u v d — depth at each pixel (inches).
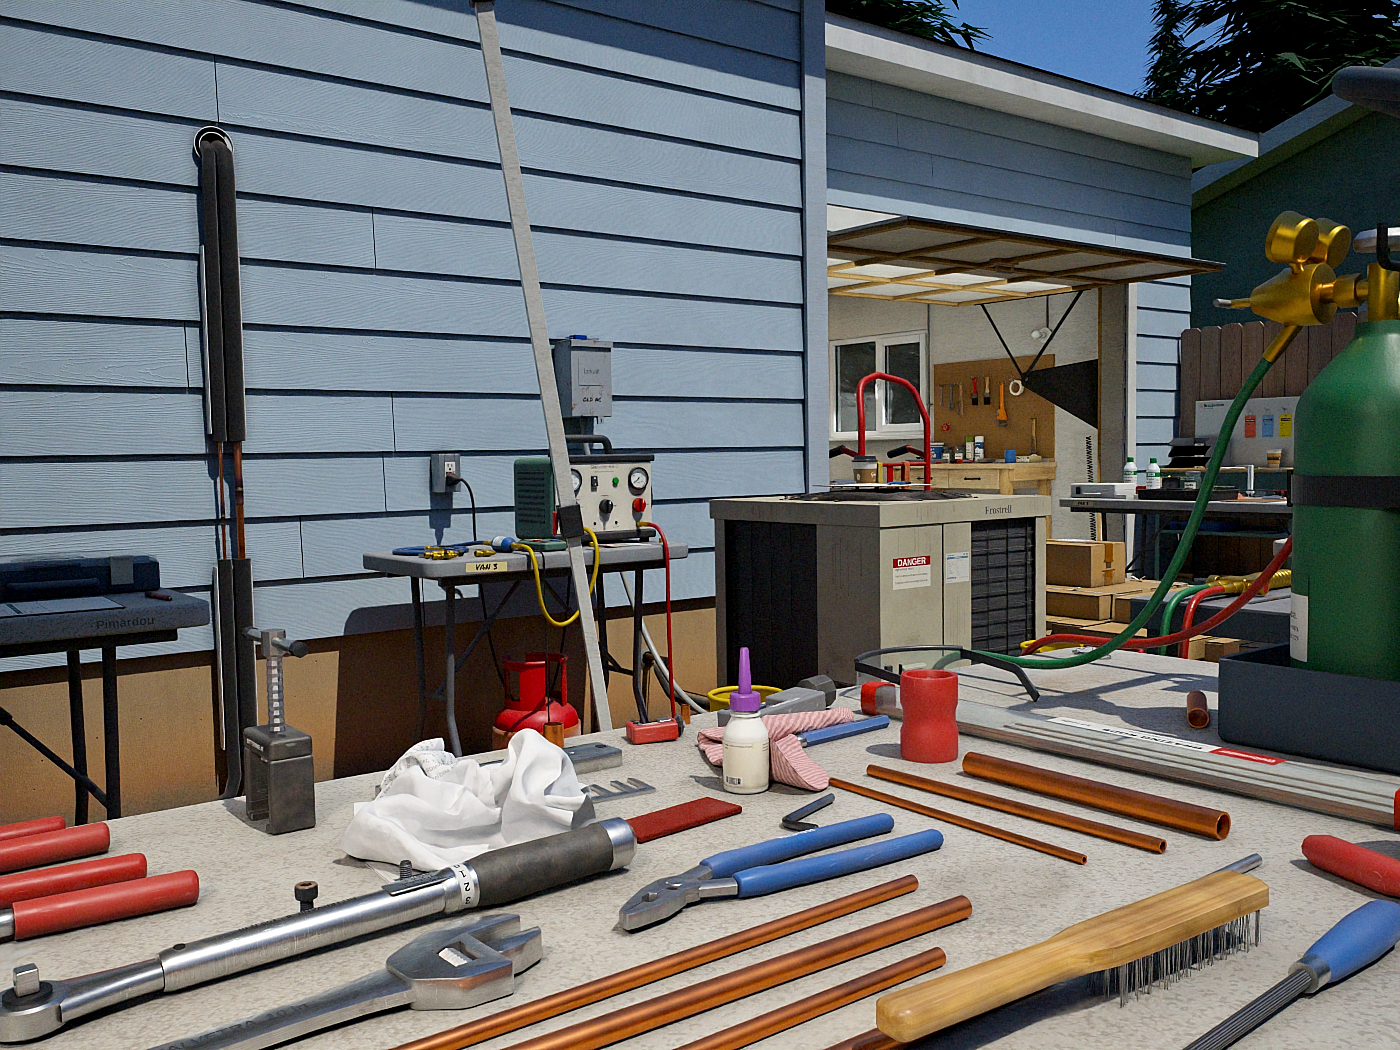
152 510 126.74
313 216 135.95
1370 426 39.11
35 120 118.94
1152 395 318.50
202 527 130.17
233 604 130.67
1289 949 25.16
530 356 153.33
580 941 26.18
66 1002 22.33
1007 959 21.41
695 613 171.86
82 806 102.03
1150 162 313.15
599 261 158.84
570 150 155.47
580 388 152.89
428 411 145.26
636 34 161.02
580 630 160.35
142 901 27.79
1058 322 353.17
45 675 122.13
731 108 171.18
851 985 23.02
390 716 144.68
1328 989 23.28
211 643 130.89
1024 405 362.98
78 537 122.87
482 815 31.81
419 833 31.78
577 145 156.13
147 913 28.23
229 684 130.39
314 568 137.41
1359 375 39.73
